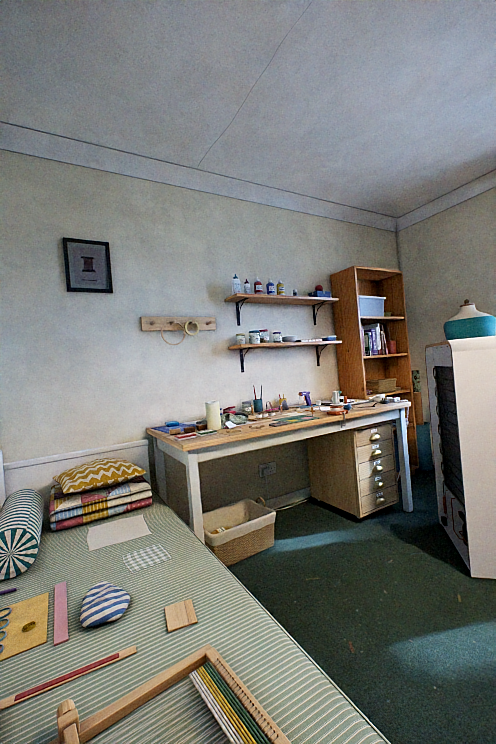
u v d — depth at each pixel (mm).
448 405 1753
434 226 3039
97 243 1957
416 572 1619
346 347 2769
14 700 643
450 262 2941
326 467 2359
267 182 2446
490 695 1012
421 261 3168
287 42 1406
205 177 2293
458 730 925
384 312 2975
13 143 1779
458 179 2628
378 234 3237
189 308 2243
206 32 1337
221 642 747
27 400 1771
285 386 2608
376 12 1315
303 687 627
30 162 1825
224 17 1287
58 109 1649
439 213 2993
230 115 1779
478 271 2754
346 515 2286
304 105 1753
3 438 1713
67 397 1864
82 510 1431
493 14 1361
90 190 1970
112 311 2001
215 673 637
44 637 800
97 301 1962
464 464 1546
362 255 3111
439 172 2505
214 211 2368
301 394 2456
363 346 2700
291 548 1927
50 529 1418
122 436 1998
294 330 2676
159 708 609
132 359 2046
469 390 1534
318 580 1620
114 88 1557
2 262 1743
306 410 2244
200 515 1520
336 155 2197
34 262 1814
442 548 1801
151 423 2086
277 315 2600
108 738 565
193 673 640
